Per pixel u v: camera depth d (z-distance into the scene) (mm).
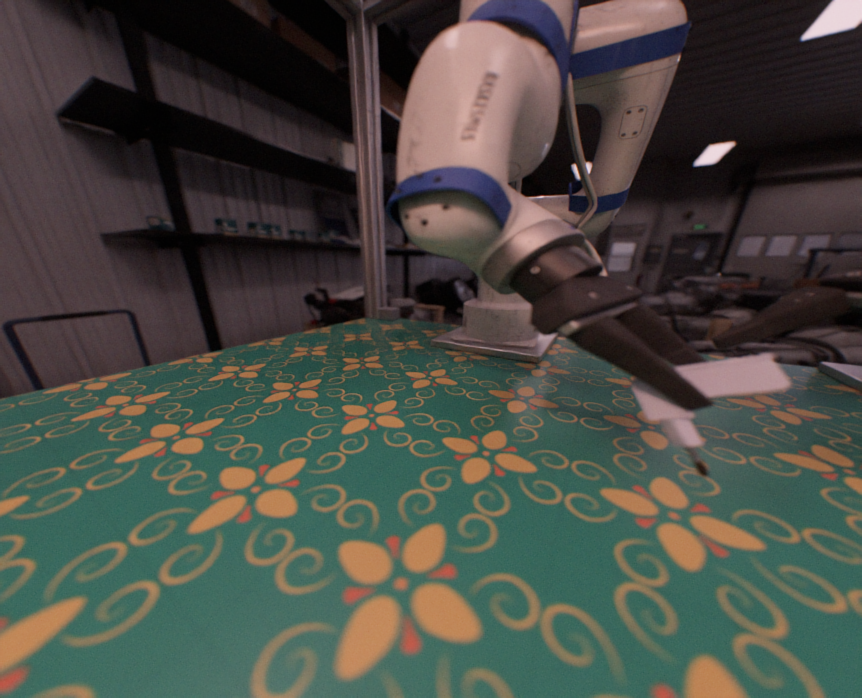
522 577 131
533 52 186
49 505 168
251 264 2523
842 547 146
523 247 190
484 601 122
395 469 199
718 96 4699
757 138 6275
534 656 105
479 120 157
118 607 119
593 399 303
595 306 159
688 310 3216
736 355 1329
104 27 1610
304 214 2849
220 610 118
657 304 3254
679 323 2323
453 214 172
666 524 158
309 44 2103
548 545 146
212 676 99
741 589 127
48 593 124
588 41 246
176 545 145
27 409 276
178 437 234
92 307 1788
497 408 283
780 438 237
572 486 185
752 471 199
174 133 1715
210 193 2177
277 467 200
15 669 101
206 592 124
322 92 2340
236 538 149
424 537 150
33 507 167
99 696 95
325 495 177
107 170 1727
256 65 2022
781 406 290
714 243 7911
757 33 3411
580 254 193
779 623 115
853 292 182
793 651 107
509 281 218
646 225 8058
